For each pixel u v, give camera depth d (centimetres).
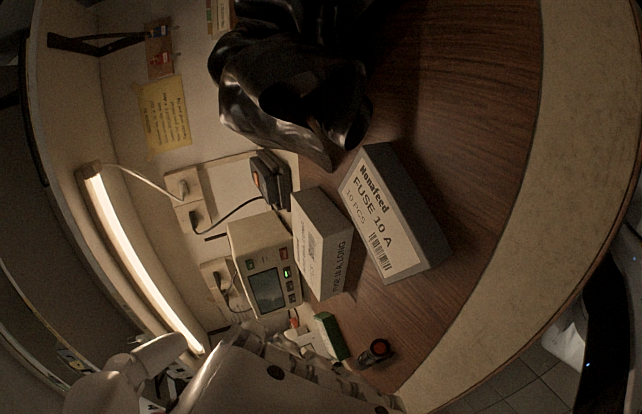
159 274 53.0
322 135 23.4
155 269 51.2
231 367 5.0
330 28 14.6
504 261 9.3
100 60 28.0
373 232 15.8
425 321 15.9
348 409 5.4
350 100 13.2
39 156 15.9
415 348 17.8
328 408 5.1
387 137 15.1
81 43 18.3
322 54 10.4
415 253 12.4
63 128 18.5
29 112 11.9
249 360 5.7
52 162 16.2
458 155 10.5
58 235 34.7
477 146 9.3
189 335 49.2
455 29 7.7
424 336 16.3
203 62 41.3
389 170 13.9
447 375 14.3
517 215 8.2
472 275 11.3
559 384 42.3
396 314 19.6
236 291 72.6
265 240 42.4
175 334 8.3
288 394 5.0
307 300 51.7
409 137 13.3
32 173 25.0
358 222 17.3
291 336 58.7
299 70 9.9
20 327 17.5
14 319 16.1
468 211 10.8
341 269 26.1
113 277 28.7
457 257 12.1
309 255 26.5
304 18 13.0
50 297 25.1
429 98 10.9
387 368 23.7
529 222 7.7
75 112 21.7
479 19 6.3
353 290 26.9
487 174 9.2
